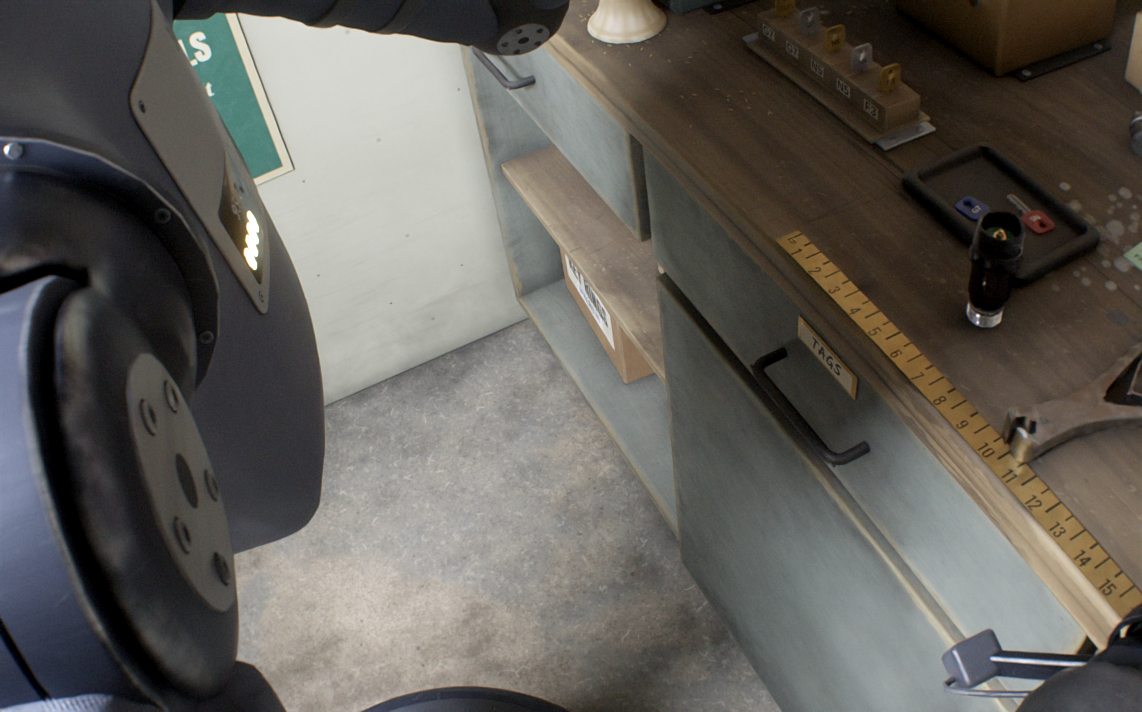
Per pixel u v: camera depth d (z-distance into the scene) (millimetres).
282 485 396
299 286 501
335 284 1829
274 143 1585
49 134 240
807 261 783
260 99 1524
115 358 205
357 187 1719
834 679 1100
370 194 1740
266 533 399
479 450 1885
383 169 1720
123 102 324
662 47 1018
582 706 1524
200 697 208
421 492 1836
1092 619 573
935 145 864
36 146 238
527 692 1551
